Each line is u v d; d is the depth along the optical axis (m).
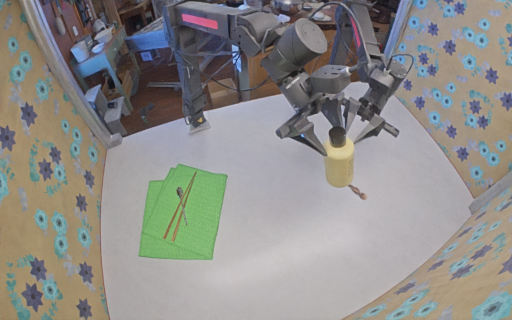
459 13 0.400
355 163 0.672
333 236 0.534
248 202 0.593
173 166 0.660
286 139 0.727
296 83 0.318
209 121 0.761
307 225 0.554
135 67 2.441
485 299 0.114
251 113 0.801
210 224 0.540
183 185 0.606
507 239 0.176
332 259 0.498
